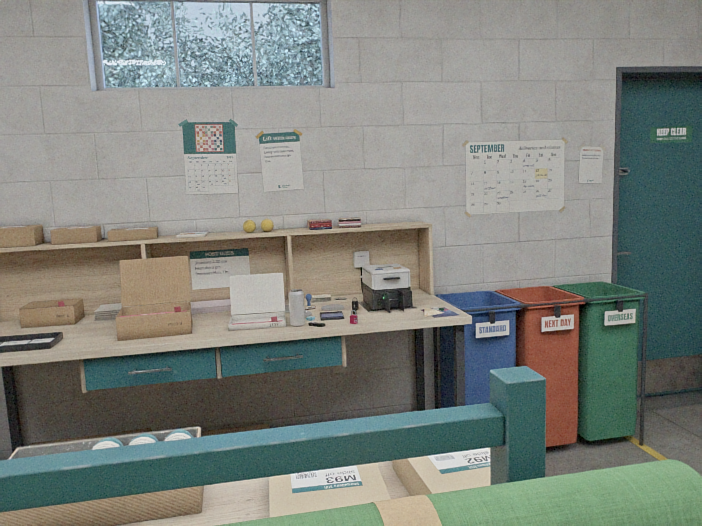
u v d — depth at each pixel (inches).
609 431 130.25
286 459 25.73
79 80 114.52
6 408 120.01
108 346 95.73
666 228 152.49
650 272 153.32
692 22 137.88
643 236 151.51
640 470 23.62
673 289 155.34
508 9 129.01
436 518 21.10
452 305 122.21
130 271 108.24
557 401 126.63
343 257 128.68
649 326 155.44
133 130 117.61
